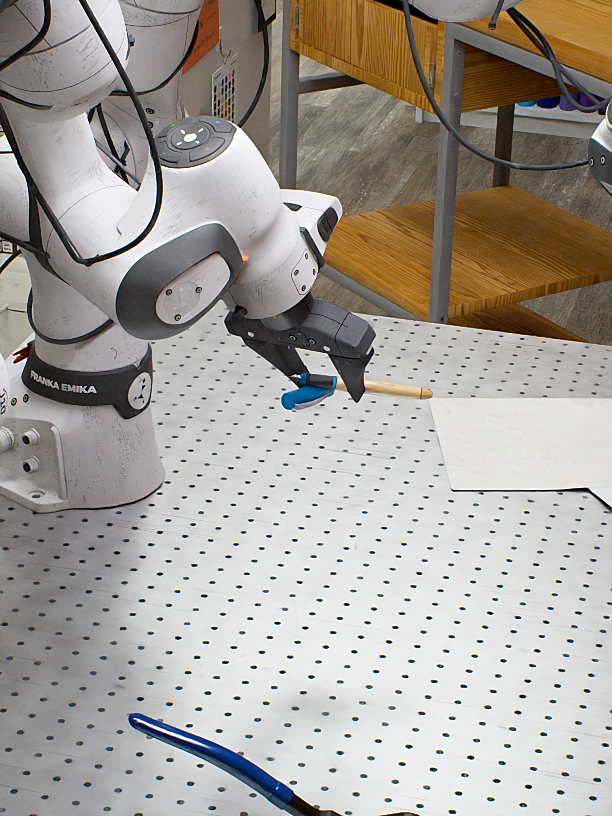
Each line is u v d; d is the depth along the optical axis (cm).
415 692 172.8
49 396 198.0
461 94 310.4
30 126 159.5
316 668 175.8
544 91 322.4
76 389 196.2
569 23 292.3
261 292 169.1
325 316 175.0
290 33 343.8
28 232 184.1
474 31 301.0
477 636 181.2
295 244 168.7
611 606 186.6
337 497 204.2
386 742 166.1
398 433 217.7
